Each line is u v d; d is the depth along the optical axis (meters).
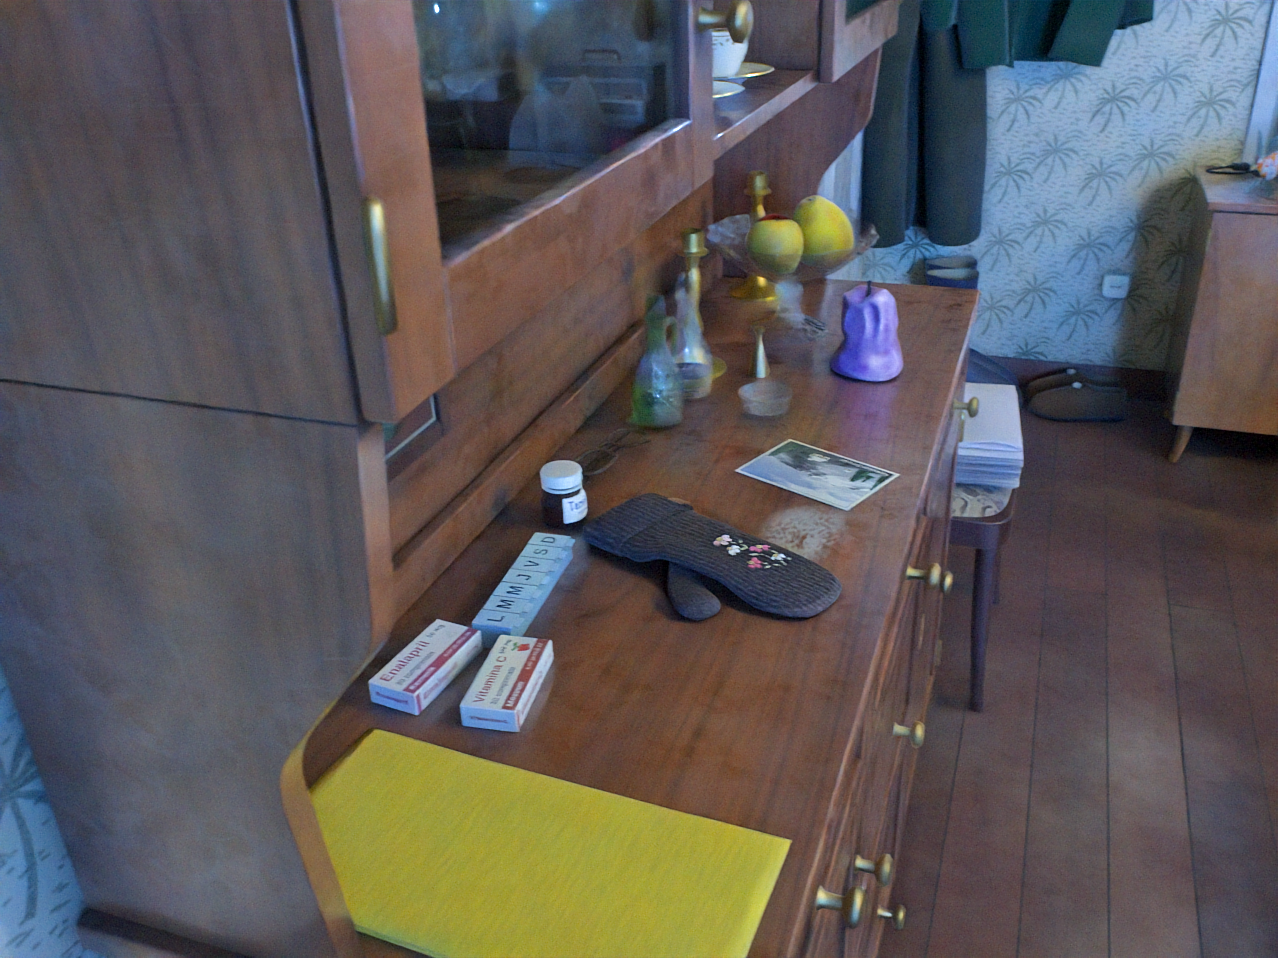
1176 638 2.419
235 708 0.606
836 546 1.130
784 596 1.025
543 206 0.604
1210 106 3.120
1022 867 1.873
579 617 1.033
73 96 0.466
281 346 0.488
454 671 0.955
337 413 0.494
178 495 0.549
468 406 1.148
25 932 0.718
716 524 1.140
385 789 0.831
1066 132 3.269
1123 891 1.822
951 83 3.149
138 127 0.462
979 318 3.587
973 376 3.451
